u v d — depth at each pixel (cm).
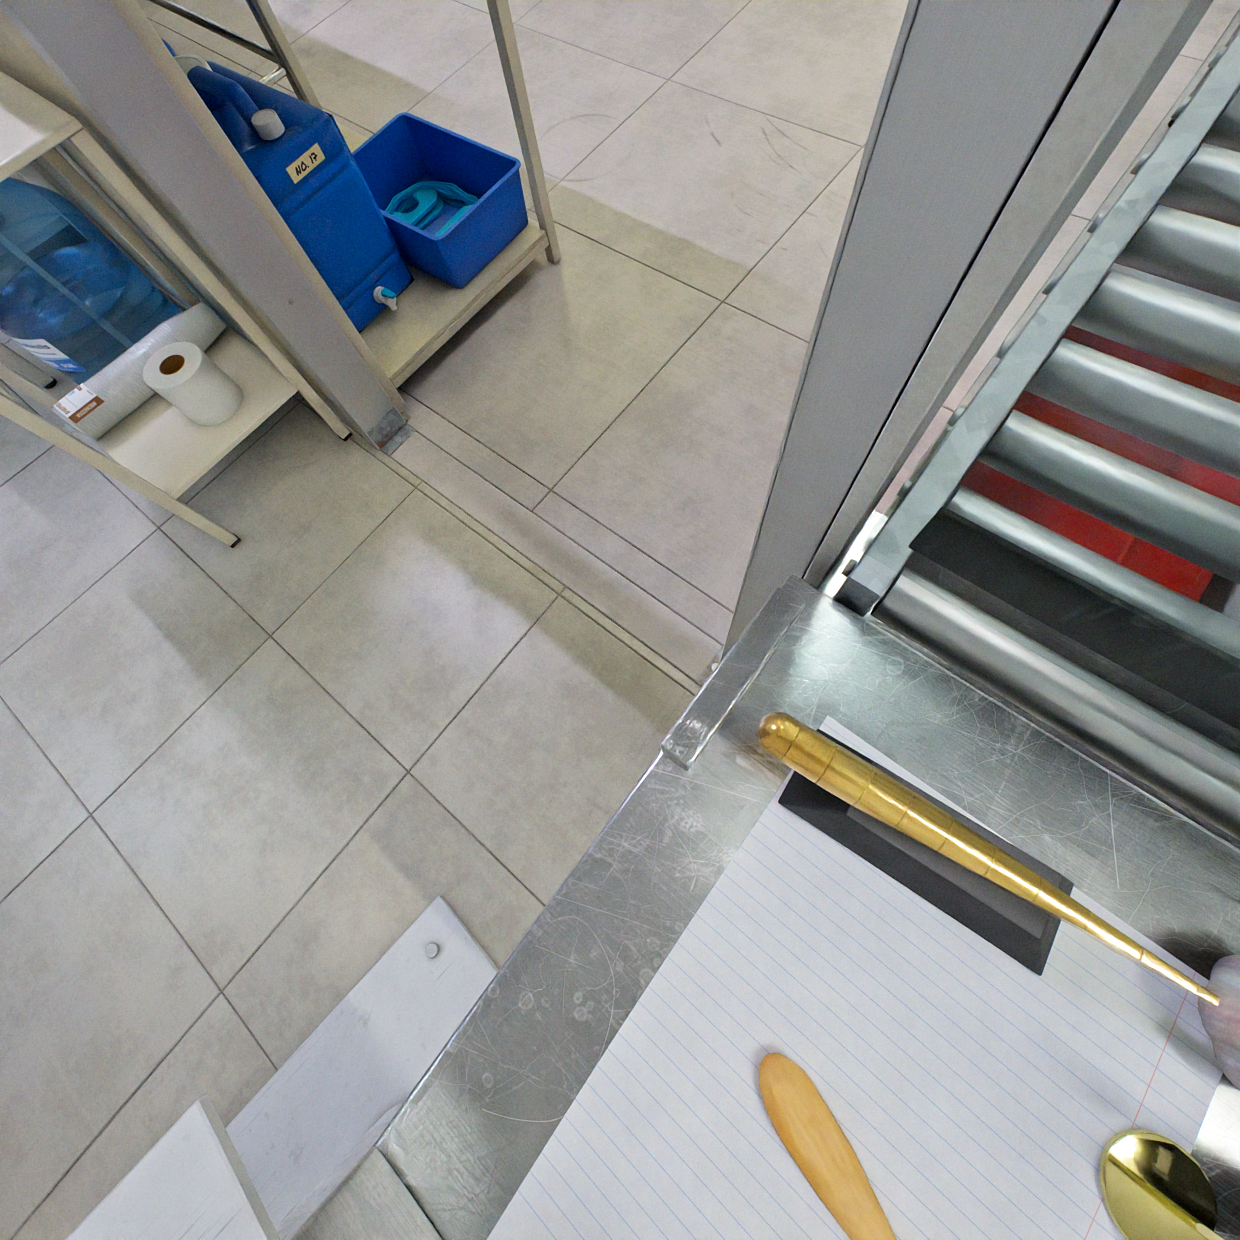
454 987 82.2
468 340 130.6
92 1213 41.6
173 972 88.1
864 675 33.4
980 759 31.1
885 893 29.2
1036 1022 26.8
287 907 89.7
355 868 90.8
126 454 105.3
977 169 15.5
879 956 28.2
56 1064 85.4
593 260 136.0
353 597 109.0
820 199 135.6
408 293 126.0
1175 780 30.2
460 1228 26.3
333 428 119.1
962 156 15.5
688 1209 25.6
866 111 145.1
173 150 70.0
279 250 84.7
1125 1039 26.3
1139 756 30.6
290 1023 83.9
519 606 104.6
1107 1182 24.5
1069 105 13.3
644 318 127.4
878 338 21.4
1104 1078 25.9
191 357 98.8
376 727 99.0
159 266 107.2
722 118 150.3
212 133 74.5
